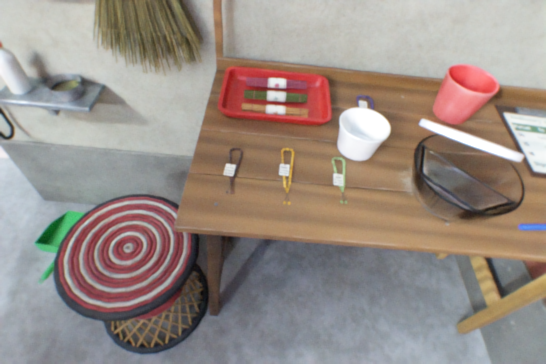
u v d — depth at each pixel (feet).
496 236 1.796
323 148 2.120
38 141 3.544
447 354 3.602
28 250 3.955
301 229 1.722
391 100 2.515
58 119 3.275
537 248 1.769
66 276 2.506
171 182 3.944
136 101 3.047
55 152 3.614
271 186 1.887
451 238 1.764
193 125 3.250
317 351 3.513
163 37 2.540
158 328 3.245
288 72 2.494
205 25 2.449
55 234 4.107
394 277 4.125
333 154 2.093
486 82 2.291
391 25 2.383
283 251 4.226
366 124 2.152
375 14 2.327
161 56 2.669
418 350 3.603
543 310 3.004
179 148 3.522
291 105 2.367
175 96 2.980
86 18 2.452
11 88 2.669
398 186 1.967
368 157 2.071
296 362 3.430
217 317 3.648
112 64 2.750
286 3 2.298
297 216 1.771
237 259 4.104
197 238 2.828
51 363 3.245
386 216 1.820
